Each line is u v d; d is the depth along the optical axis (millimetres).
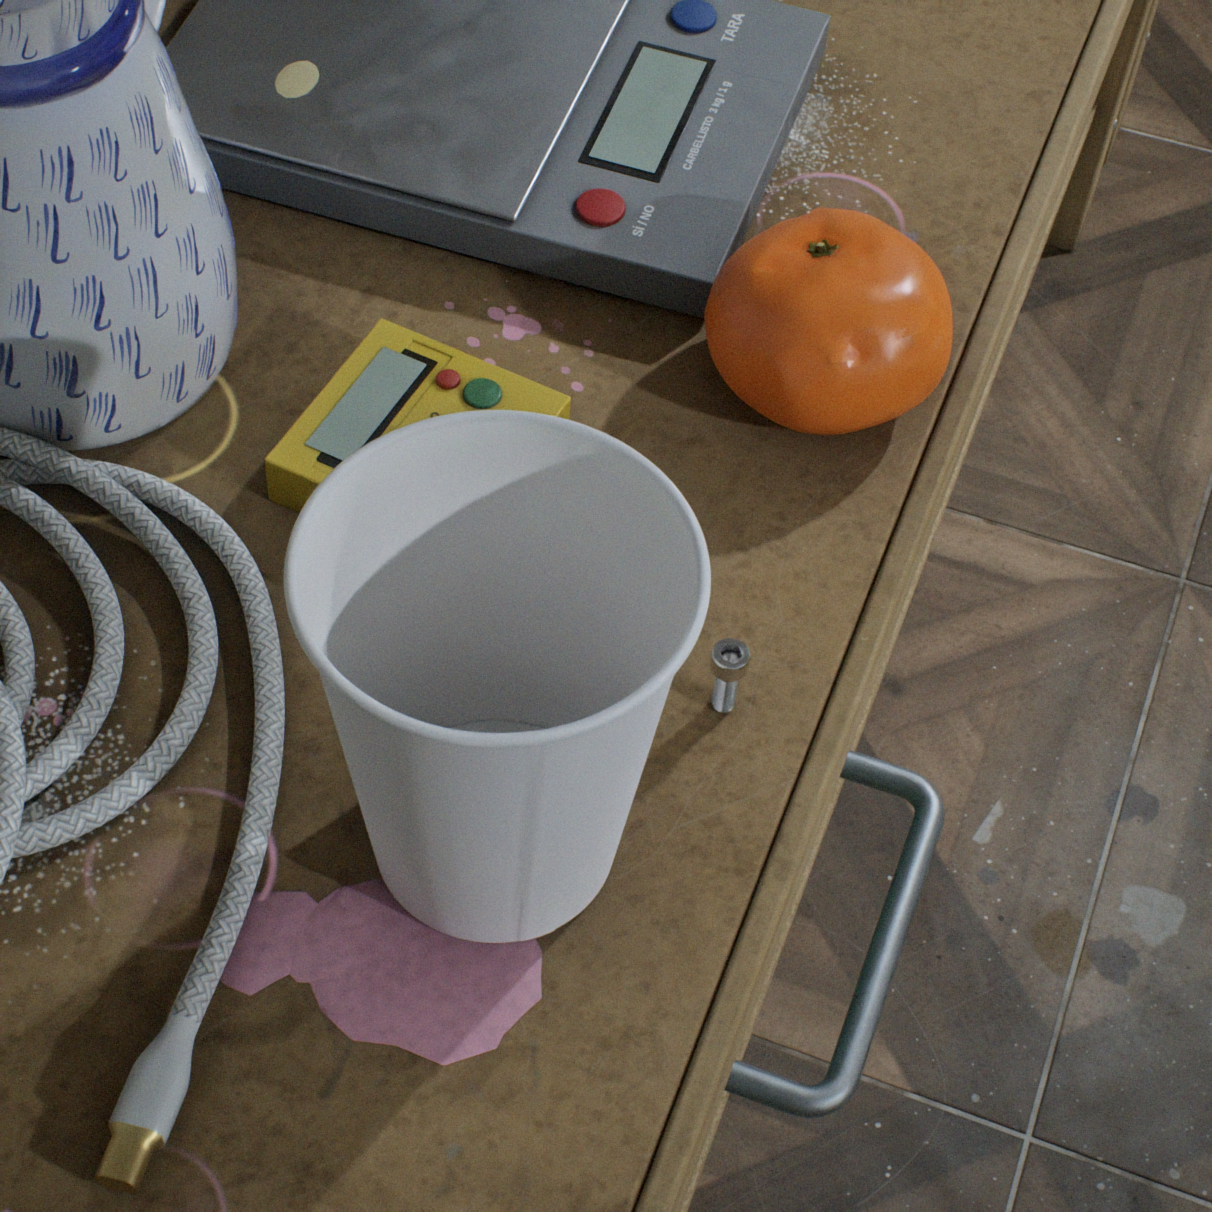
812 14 747
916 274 637
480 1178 523
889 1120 1459
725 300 645
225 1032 542
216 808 578
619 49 732
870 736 1634
